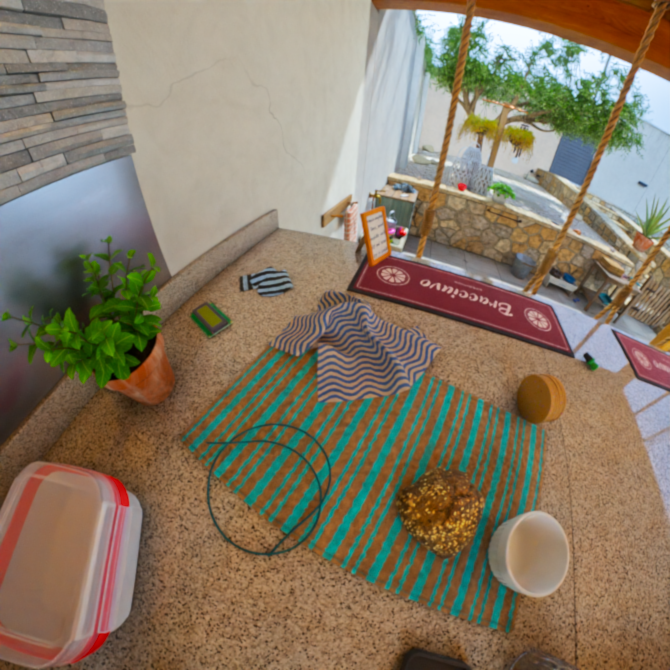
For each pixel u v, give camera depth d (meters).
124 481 0.242
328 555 0.217
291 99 0.618
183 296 0.508
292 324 0.473
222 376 0.391
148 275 0.229
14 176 0.134
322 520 0.247
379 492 0.275
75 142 0.183
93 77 0.160
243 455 0.298
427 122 5.388
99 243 0.291
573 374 0.420
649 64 0.423
